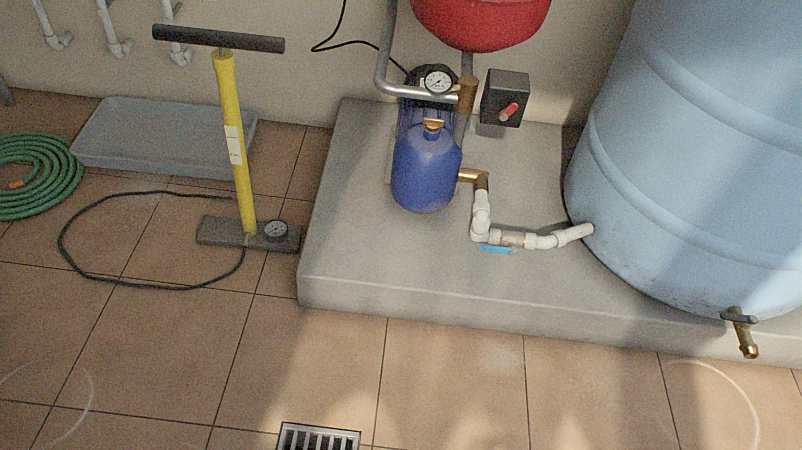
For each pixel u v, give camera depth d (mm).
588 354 1230
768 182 890
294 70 1519
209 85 1581
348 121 1493
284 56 1490
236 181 1204
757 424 1157
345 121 1492
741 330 1065
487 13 988
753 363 1247
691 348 1224
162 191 1421
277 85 1560
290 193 1466
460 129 1164
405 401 1121
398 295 1175
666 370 1221
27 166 1445
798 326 1182
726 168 913
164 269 1275
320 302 1221
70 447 1007
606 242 1178
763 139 852
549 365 1203
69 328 1159
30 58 1567
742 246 988
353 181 1346
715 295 1088
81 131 1475
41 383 1078
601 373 1202
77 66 1573
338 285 1168
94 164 1451
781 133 829
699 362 1242
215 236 1330
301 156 1563
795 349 1191
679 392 1189
